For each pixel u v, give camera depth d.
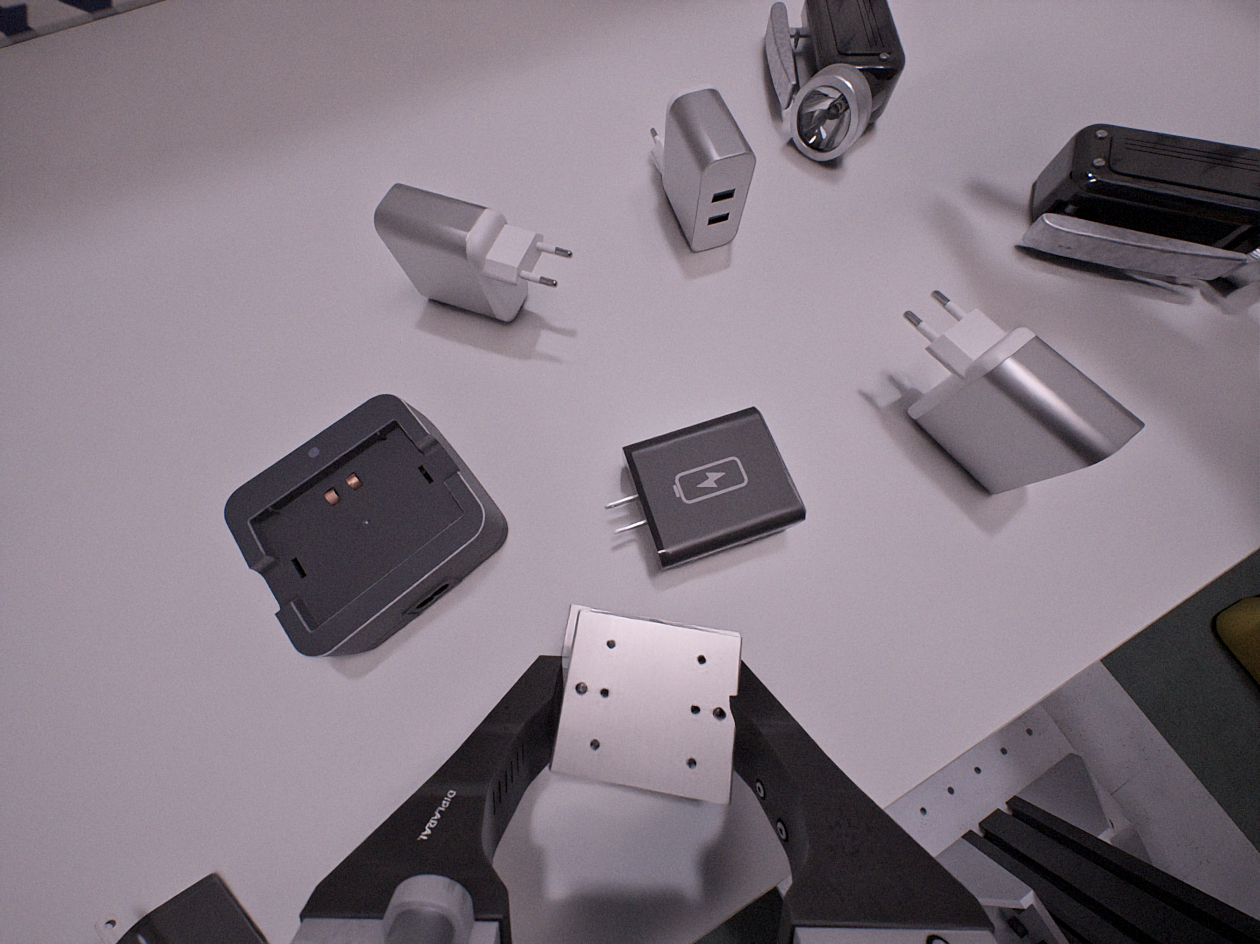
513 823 0.177
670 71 0.326
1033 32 0.334
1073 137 0.255
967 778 0.365
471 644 0.199
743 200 0.242
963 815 0.356
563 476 0.224
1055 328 0.248
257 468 0.228
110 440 0.235
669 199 0.274
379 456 0.199
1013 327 0.249
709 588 0.205
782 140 0.300
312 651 0.167
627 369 0.244
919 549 0.209
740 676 0.154
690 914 0.166
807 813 0.109
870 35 0.272
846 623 0.199
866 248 0.269
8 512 0.222
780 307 0.256
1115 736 0.381
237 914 0.165
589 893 0.169
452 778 0.116
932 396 0.207
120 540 0.217
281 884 0.171
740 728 0.141
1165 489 0.217
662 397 0.238
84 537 0.218
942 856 0.344
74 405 0.242
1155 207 0.236
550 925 0.166
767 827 0.175
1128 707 0.388
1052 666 0.192
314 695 0.193
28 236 0.283
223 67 0.335
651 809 0.177
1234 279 0.246
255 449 0.232
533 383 0.242
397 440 0.201
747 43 0.335
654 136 0.280
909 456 0.225
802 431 0.230
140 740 0.188
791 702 0.189
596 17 0.348
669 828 0.175
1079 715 0.387
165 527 0.219
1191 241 0.243
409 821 0.105
